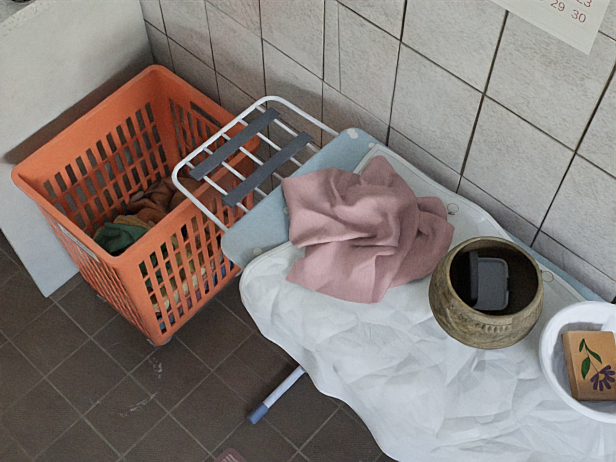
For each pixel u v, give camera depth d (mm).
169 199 2069
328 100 1482
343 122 1496
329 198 1302
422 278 1228
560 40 994
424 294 1214
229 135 1790
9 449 1970
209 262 1927
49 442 1979
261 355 2098
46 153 1707
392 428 1155
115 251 1924
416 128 1341
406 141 1388
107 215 1999
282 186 1312
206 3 1567
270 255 1245
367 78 1346
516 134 1170
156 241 1644
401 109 1336
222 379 2063
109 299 2080
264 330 1317
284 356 2096
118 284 1739
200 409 2022
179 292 1898
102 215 1983
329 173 1327
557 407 1121
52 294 2193
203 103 1776
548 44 1012
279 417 2010
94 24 1699
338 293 1210
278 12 1407
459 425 1100
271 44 1498
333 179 1310
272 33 1467
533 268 1131
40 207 1752
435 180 1404
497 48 1084
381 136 1436
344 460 1954
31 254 2019
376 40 1260
